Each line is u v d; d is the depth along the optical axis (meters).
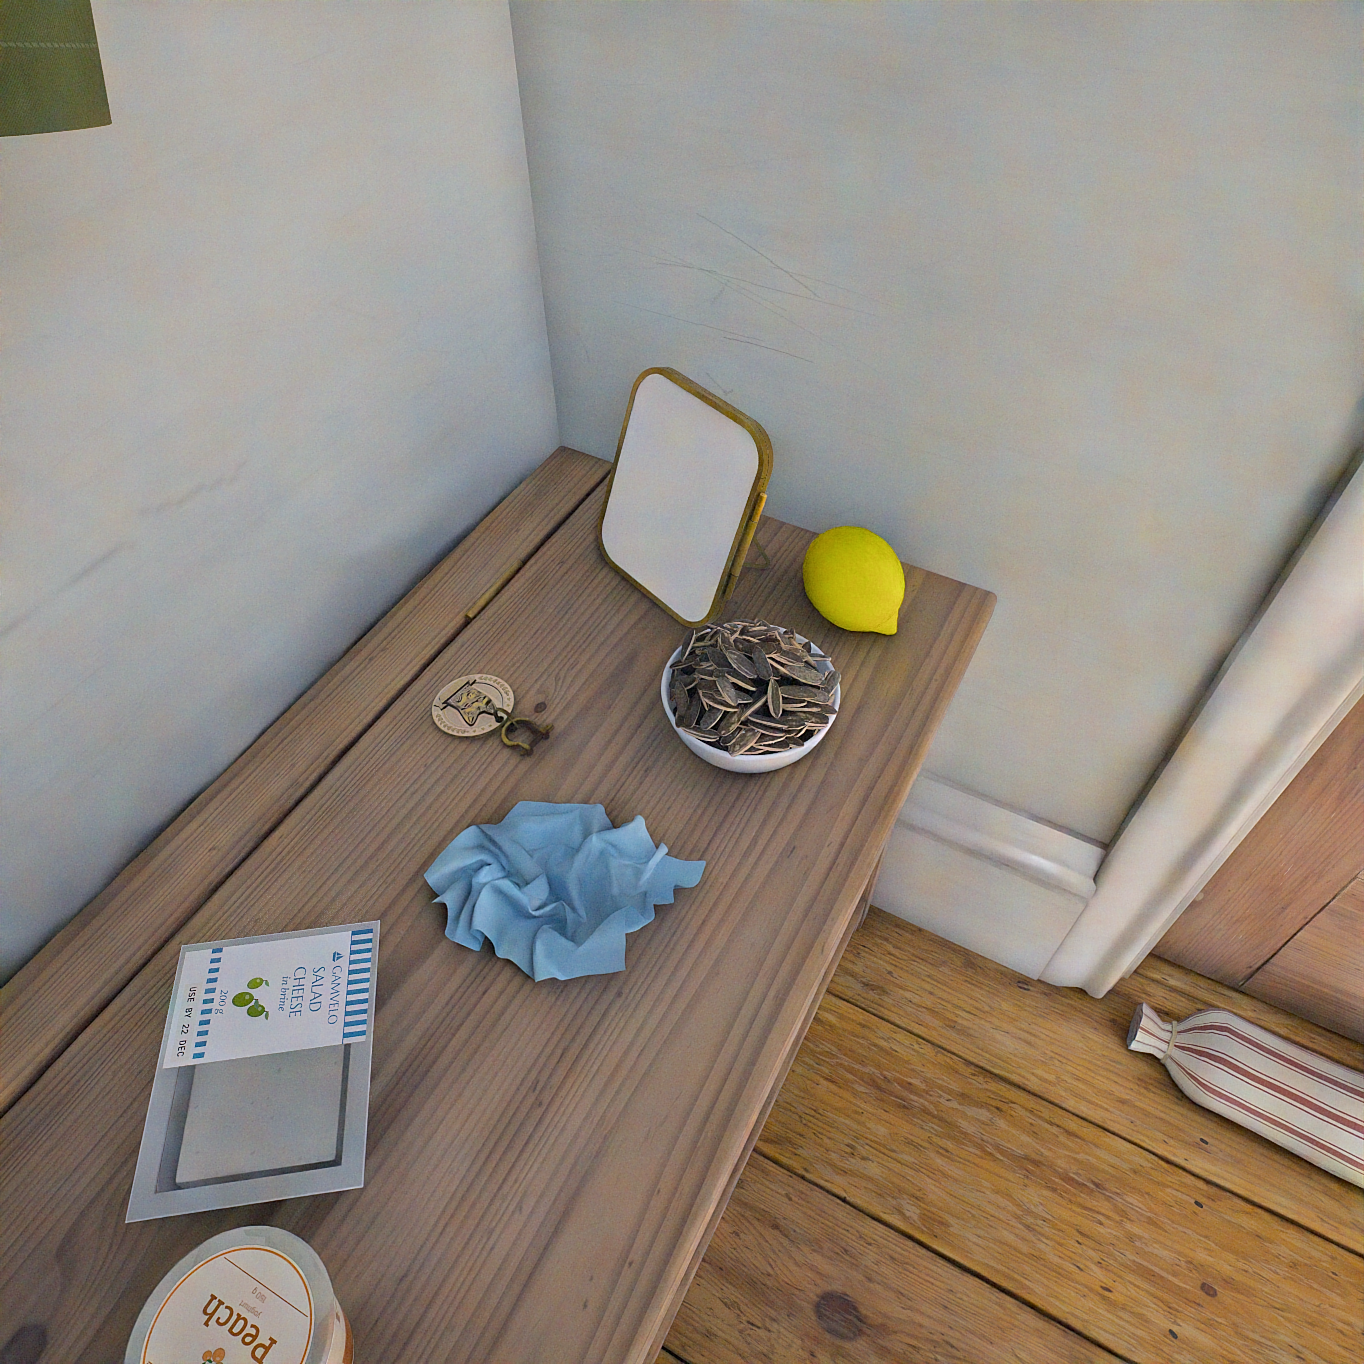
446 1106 0.440
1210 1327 0.788
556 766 0.562
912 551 0.712
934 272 0.564
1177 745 0.699
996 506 0.652
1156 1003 0.962
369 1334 0.385
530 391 0.749
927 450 0.648
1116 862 0.803
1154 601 0.643
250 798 0.549
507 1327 0.386
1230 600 0.615
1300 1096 0.839
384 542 0.659
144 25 0.400
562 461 0.748
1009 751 0.807
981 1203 0.847
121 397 0.451
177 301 0.458
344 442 0.590
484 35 0.570
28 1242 0.406
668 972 0.481
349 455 0.598
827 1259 0.820
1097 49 0.455
